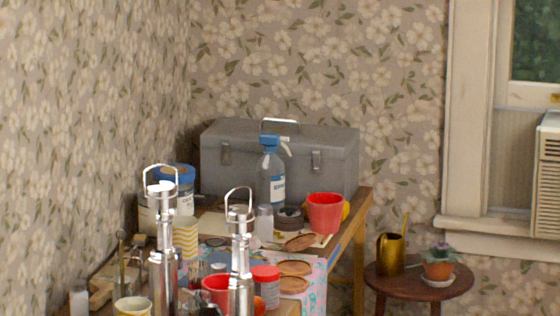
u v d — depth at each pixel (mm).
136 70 4611
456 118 4883
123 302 3938
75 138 4212
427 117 4927
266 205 4557
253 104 5071
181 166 4704
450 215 4980
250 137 4826
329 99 4996
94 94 4313
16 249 3910
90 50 4257
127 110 4569
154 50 4744
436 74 4878
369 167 5028
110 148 4466
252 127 4918
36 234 4020
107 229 4501
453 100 4868
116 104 4480
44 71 3976
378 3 4860
